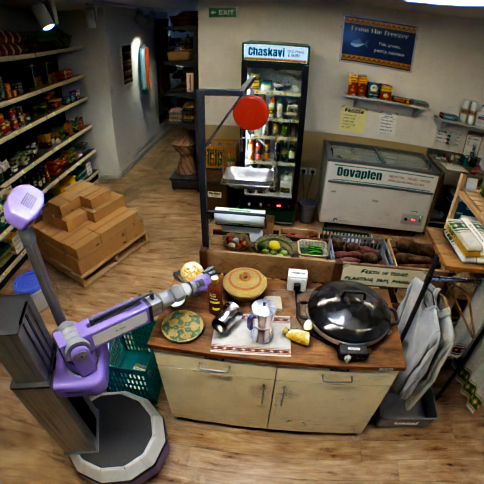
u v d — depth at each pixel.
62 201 3.093
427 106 3.354
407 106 3.380
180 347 1.535
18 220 0.985
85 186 3.360
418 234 3.908
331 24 3.162
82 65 3.981
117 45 4.100
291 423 1.860
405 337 1.748
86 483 1.627
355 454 1.847
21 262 3.202
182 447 1.885
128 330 1.386
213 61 3.557
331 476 1.738
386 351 1.525
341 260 1.878
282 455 1.863
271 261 1.912
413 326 1.688
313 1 3.042
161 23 5.321
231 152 4.187
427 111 3.543
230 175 2.268
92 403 1.727
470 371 1.816
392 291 2.713
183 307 1.743
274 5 3.118
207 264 1.967
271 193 3.845
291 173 3.820
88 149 4.549
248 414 1.842
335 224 4.018
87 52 3.873
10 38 2.664
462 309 2.175
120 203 3.419
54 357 1.322
